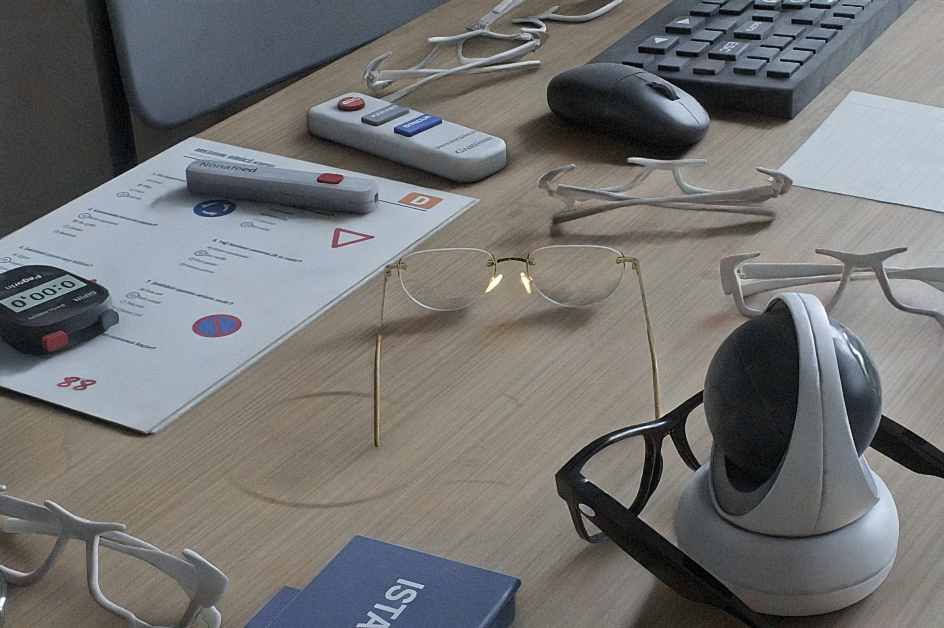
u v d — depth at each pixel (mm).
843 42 1274
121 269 1041
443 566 756
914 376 917
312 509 830
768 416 706
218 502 837
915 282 1005
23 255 1061
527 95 1262
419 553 765
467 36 1273
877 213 1083
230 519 825
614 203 1066
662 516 817
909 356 935
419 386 923
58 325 951
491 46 1349
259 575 787
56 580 788
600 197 1070
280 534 813
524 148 1182
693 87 1233
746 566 728
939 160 1146
